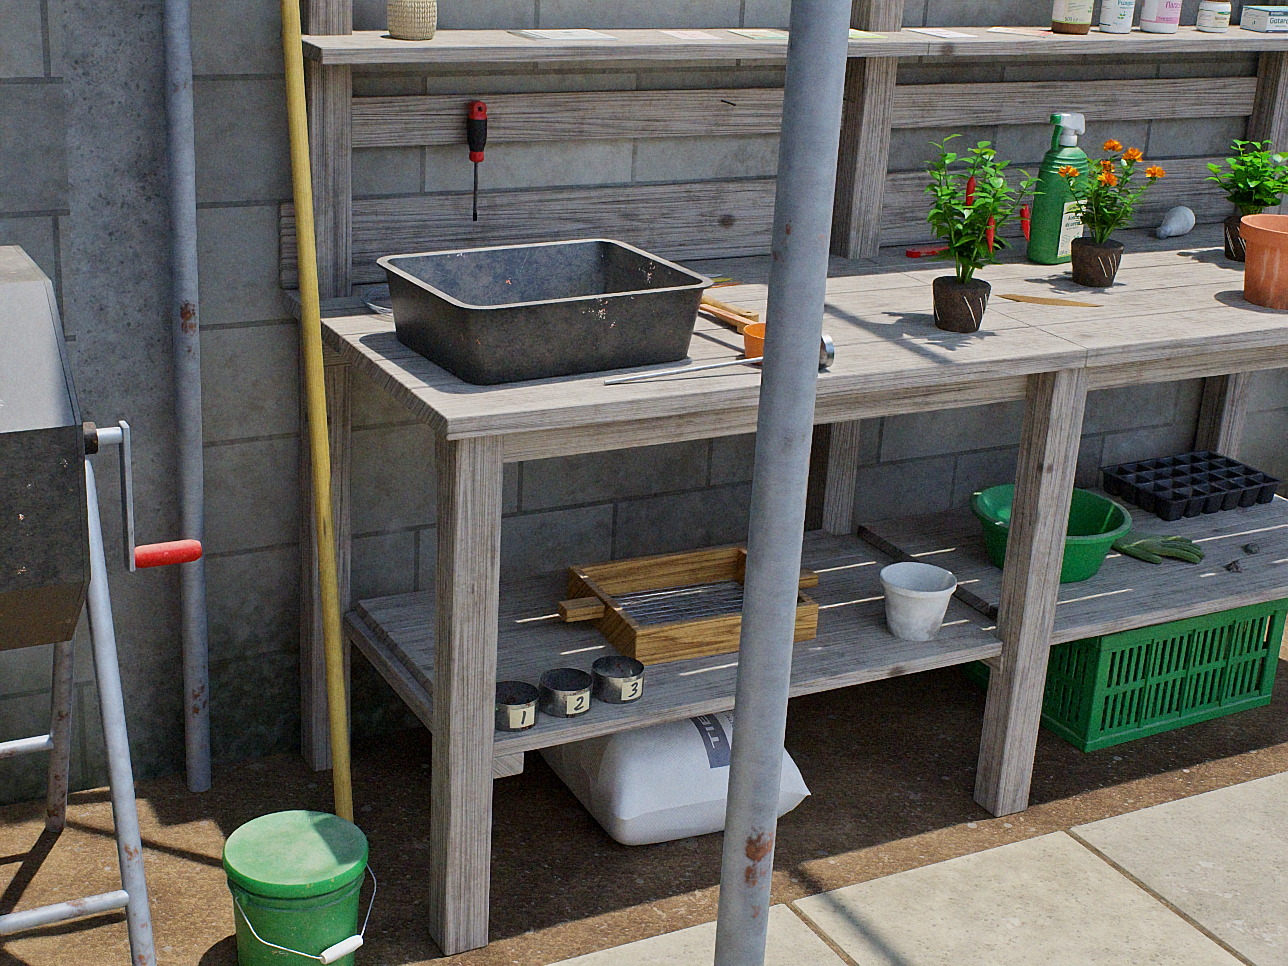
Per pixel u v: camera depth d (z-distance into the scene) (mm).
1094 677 3466
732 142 3373
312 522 3123
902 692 3714
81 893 2892
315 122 2898
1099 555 3430
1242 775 3466
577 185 3252
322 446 2784
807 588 3355
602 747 3075
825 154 1318
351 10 2868
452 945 2786
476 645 2631
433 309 2640
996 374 2897
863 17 3339
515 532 3426
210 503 3121
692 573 3322
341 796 2879
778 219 1341
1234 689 3699
